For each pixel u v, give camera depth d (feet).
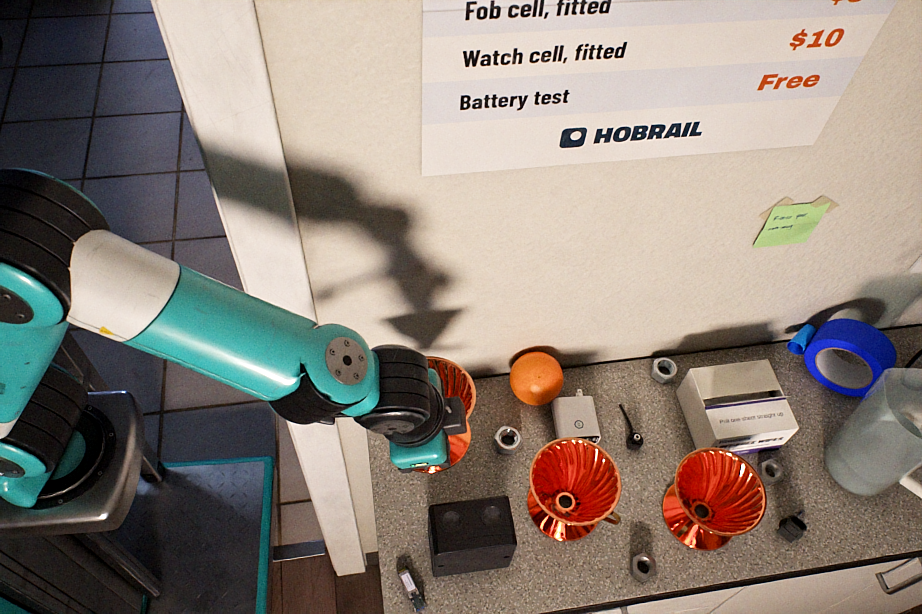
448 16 2.019
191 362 1.884
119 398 3.083
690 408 3.583
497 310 3.272
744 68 2.344
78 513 2.810
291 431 3.890
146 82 9.173
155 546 5.596
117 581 4.842
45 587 3.633
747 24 2.205
